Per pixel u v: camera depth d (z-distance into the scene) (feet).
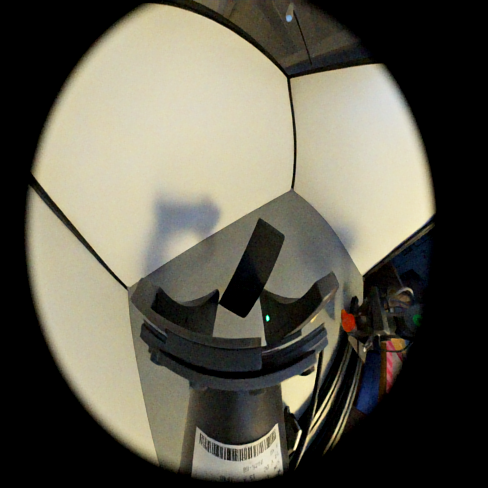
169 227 1.236
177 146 0.783
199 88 0.362
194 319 0.180
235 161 1.289
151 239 1.118
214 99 0.572
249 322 0.891
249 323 0.883
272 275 1.210
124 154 0.307
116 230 0.577
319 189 1.558
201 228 1.562
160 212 1.058
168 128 0.567
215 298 0.370
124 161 0.353
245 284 0.377
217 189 1.384
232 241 1.615
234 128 0.982
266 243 0.391
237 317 0.949
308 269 1.117
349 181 0.505
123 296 0.681
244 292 0.372
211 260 1.449
